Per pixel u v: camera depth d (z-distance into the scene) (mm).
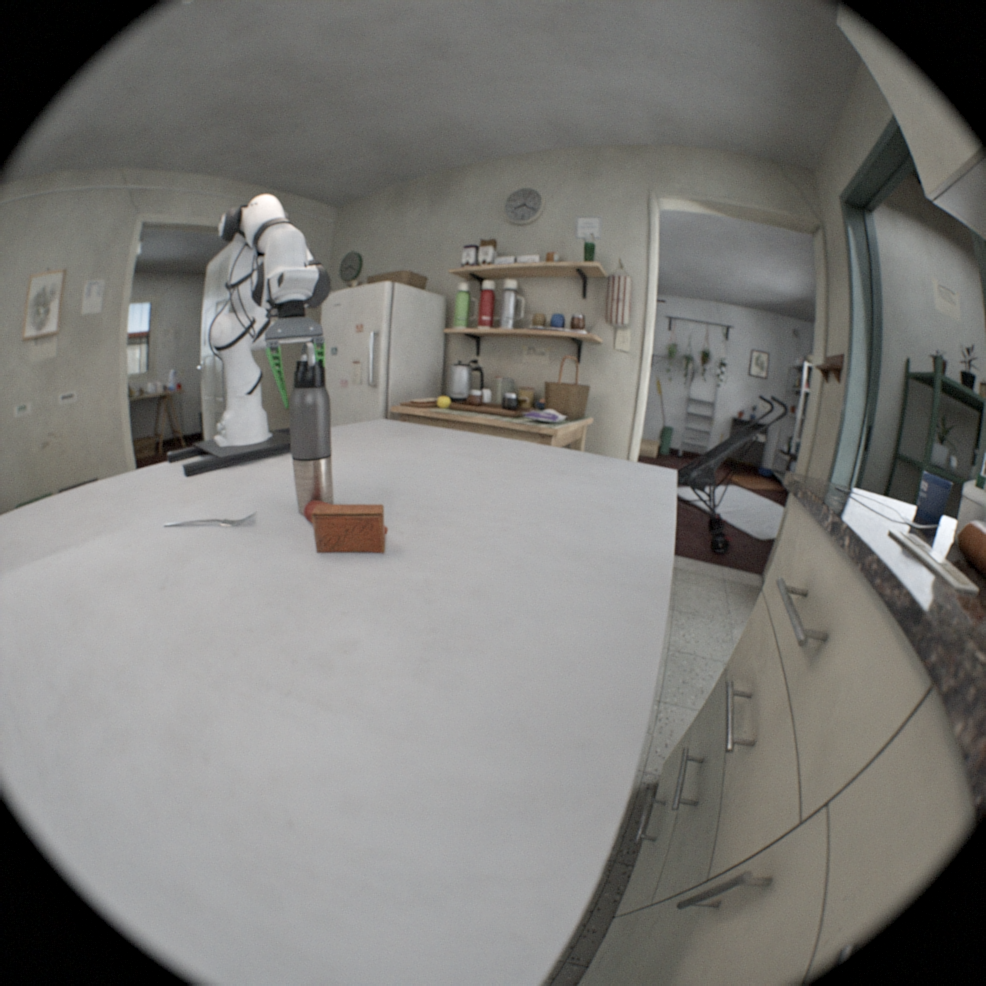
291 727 209
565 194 1651
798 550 401
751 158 1089
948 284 628
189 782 126
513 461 1052
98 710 129
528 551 538
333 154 1540
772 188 1106
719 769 369
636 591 445
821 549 328
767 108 665
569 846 146
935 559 150
